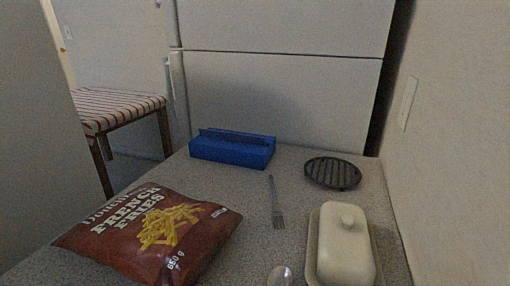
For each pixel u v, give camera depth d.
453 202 0.290
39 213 0.584
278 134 0.816
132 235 0.358
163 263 0.330
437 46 0.411
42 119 0.560
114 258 0.341
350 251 0.344
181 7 0.745
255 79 0.763
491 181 0.231
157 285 0.318
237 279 0.367
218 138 0.720
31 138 0.546
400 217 0.471
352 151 0.757
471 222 0.251
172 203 0.437
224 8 0.705
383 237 0.446
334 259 0.337
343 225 0.386
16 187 0.534
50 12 3.238
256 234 0.449
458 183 0.286
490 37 0.266
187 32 0.772
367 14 0.601
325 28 0.643
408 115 0.509
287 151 0.760
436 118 0.372
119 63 2.137
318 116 0.747
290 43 0.687
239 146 0.677
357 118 0.711
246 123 0.838
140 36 1.959
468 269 0.246
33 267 0.382
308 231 0.438
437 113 0.371
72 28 2.146
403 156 0.508
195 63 0.807
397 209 0.496
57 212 0.622
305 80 0.715
